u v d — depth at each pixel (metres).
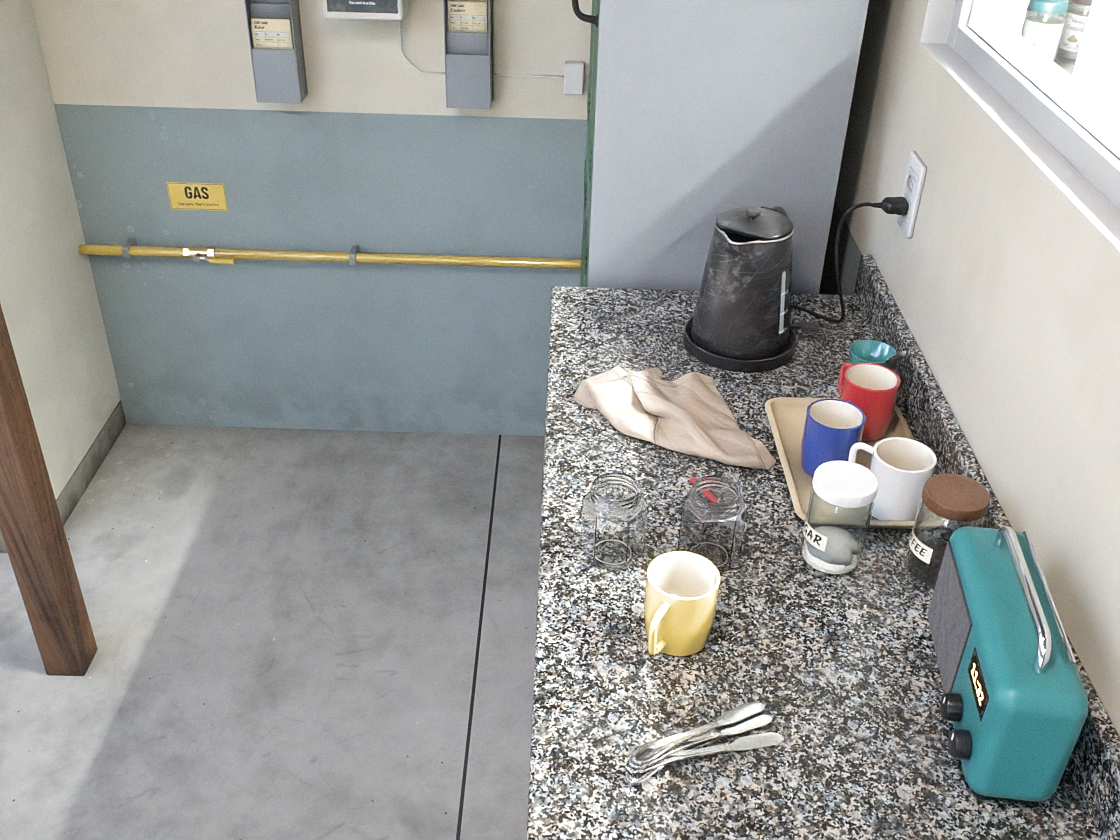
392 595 2.545
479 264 2.752
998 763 1.035
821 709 1.176
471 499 2.852
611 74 1.806
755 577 1.348
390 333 2.928
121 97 2.594
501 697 2.297
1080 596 1.143
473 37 2.450
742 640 1.258
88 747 2.164
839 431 1.457
